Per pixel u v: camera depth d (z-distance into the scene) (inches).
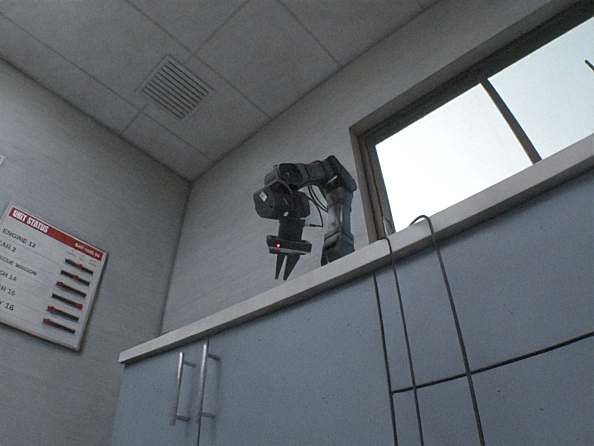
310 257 63.99
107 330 77.82
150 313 88.40
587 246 15.56
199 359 33.18
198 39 82.76
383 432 18.48
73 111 95.29
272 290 29.61
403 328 20.96
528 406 14.25
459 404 16.54
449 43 64.79
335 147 74.39
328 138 77.69
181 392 32.62
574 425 12.49
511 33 56.68
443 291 20.30
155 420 33.29
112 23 78.33
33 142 82.06
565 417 12.91
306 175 36.37
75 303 74.21
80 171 89.82
